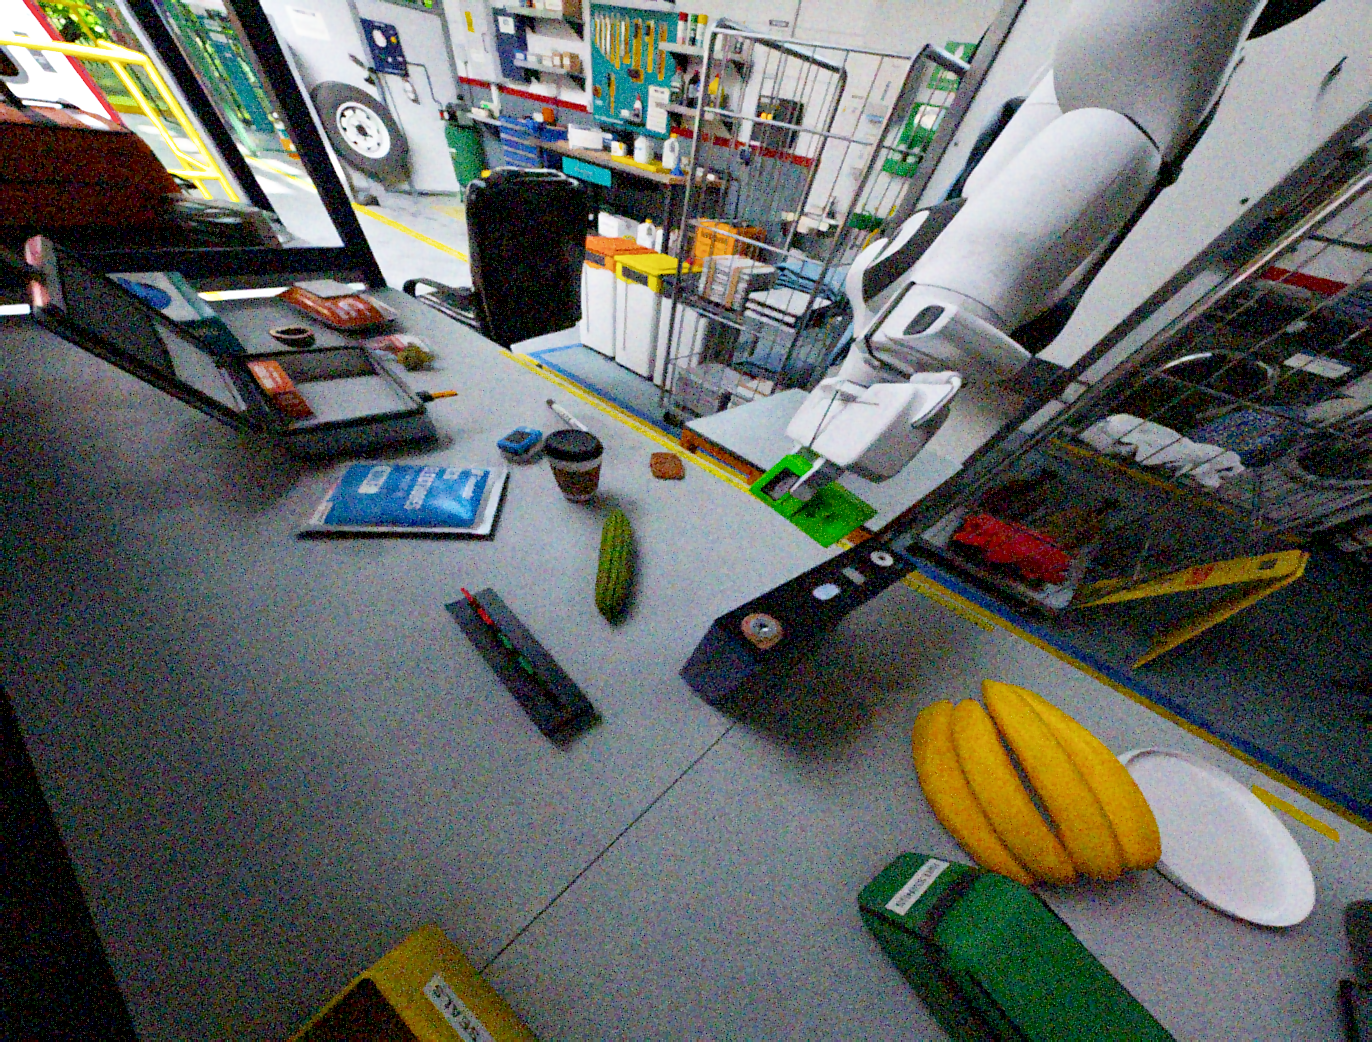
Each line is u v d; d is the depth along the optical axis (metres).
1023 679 0.451
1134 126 0.220
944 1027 0.249
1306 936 0.324
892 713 0.401
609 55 3.308
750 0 2.665
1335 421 1.239
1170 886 0.334
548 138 3.538
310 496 0.481
